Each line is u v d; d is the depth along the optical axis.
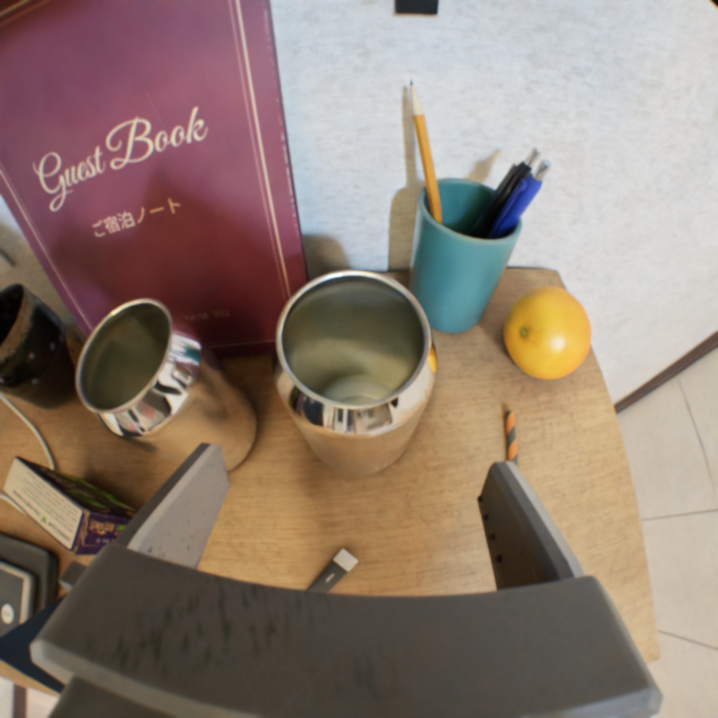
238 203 0.160
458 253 0.178
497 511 0.093
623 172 0.186
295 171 0.199
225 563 0.185
